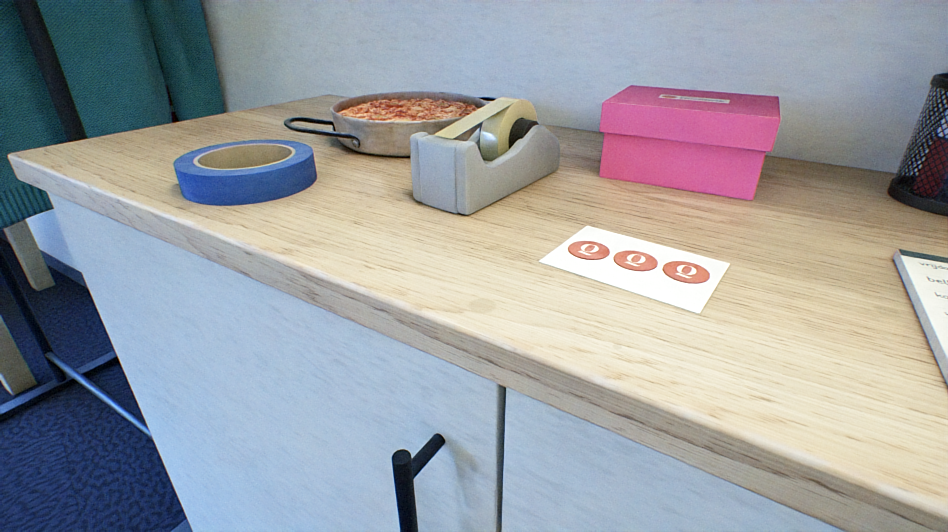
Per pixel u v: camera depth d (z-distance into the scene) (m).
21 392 1.479
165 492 1.186
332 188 0.439
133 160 0.508
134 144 0.562
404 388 0.338
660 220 0.381
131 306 0.561
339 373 0.376
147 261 0.486
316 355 0.384
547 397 0.244
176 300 0.486
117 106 0.845
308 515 0.528
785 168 0.501
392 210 0.395
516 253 0.330
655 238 0.352
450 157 0.368
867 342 0.247
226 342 0.463
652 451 0.246
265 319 0.404
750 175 0.412
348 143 0.534
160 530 1.102
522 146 0.422
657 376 0.224
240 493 0.622
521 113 0.439
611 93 0.611
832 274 0.308
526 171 0.436
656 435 0.218
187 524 1.093
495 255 0.327
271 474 0.538
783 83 0.515
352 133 0.520
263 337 0.419
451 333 0.263
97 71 0.812
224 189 0.394
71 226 0.561
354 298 0.296
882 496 0.175
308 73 0.872
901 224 0.378
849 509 0.184
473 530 0.364
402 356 0.325
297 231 0.358
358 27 0.775
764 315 0.268
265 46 0.903
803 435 0.194
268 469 0.536
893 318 0.266
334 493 0.469
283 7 0.842
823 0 0.472
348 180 0.458
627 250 0.331
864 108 0.488
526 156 0.429
